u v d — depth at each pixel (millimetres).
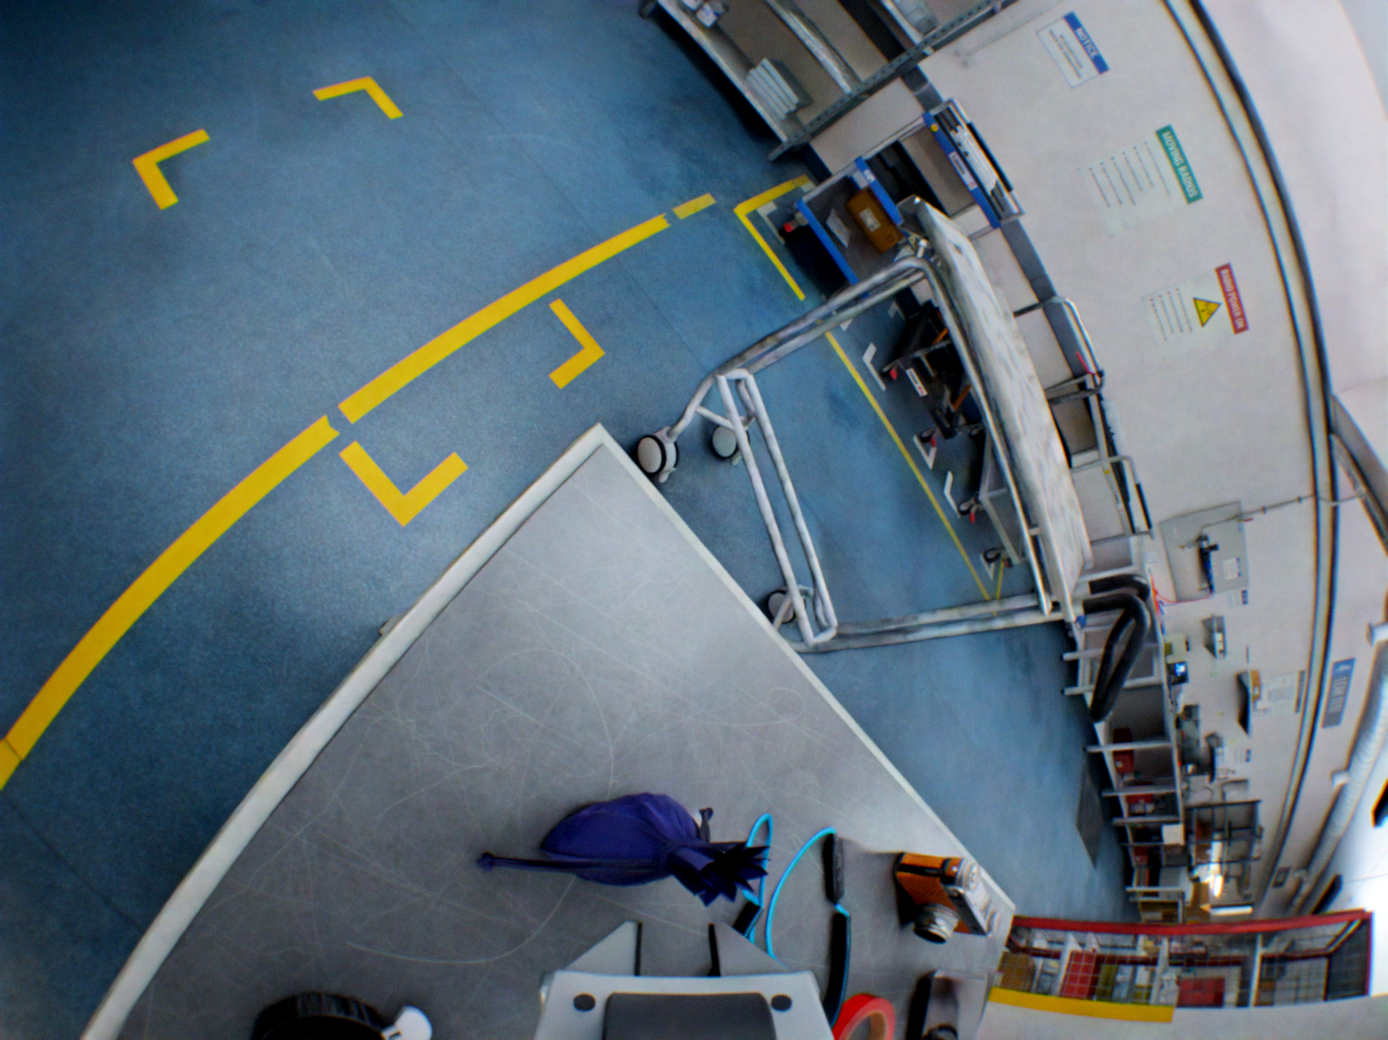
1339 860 2927
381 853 204
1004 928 587
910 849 468
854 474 2172
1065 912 3152
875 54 2165
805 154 2732
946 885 397
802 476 1930
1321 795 3155
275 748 753
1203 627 3262
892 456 2443
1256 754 3600
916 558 2369
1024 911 2576
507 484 1196
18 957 255
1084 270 2388
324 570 895
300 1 965
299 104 968
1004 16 1724
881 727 1907
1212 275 1968
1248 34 1028
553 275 1414
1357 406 1560
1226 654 3250
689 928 297
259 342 873
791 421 1969
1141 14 1352
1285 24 863
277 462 869
